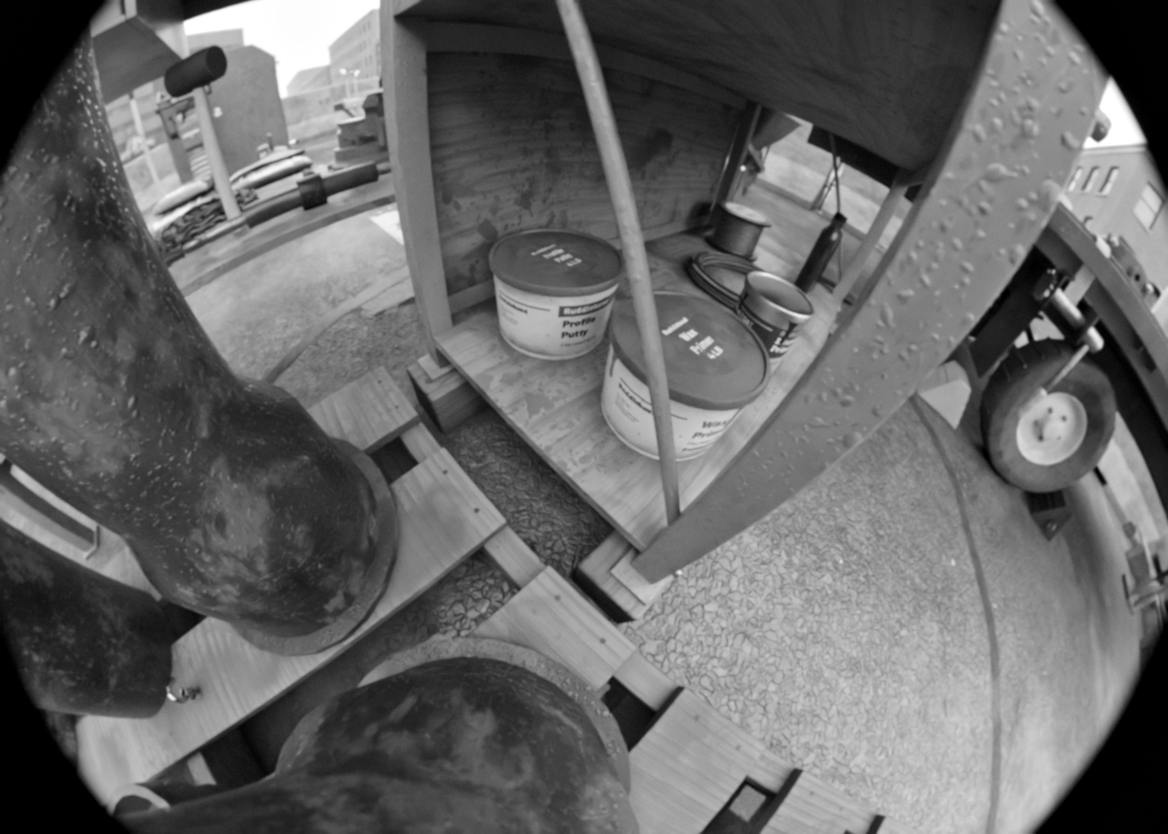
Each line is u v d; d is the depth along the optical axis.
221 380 0.143
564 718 0.148
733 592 0.418
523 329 0.404
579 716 0.180
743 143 0.675
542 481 0.502
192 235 0.360
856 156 0.753
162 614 0.167
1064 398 0.384
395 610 0.267
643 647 0.366
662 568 0.292
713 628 0.385
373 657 0.310
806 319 0.375
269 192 0.527
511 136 0.349
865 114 0.213
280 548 0.164
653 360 0.190
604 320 0.430
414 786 0.059
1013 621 0.320
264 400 0.188
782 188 2.299
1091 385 0.274
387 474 0.456
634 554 0.355
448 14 0.164
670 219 0.743
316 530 0.199
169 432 0.098
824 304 0.684
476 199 0.383
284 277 0.789
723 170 0.756
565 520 0.468
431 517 0.327
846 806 0.137
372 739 0.085
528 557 0.332
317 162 1.945
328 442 0.254
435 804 0.053
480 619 0.367
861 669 0.330
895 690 0.297
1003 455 0.581
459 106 0.278
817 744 0.264
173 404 0.100
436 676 0.148
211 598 0.121
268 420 0.182
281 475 0.176
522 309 0.379
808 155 2.082
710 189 0.777
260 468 0.162
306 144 2.956
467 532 0.324
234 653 0.184
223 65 0.177
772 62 0.187
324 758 0.069
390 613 0.262
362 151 0.573
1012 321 0.481
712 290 0.591
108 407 0.061
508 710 0.126
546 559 0.429
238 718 0.143
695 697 0.240
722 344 0.322
